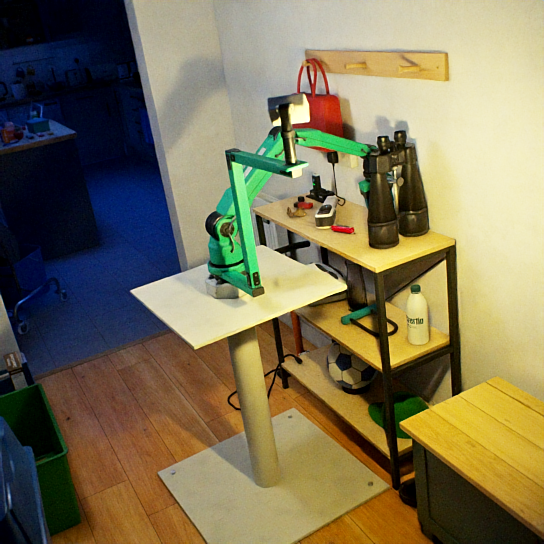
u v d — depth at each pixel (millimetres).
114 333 3908
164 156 3461
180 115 3425
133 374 3443
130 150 8421
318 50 2592
